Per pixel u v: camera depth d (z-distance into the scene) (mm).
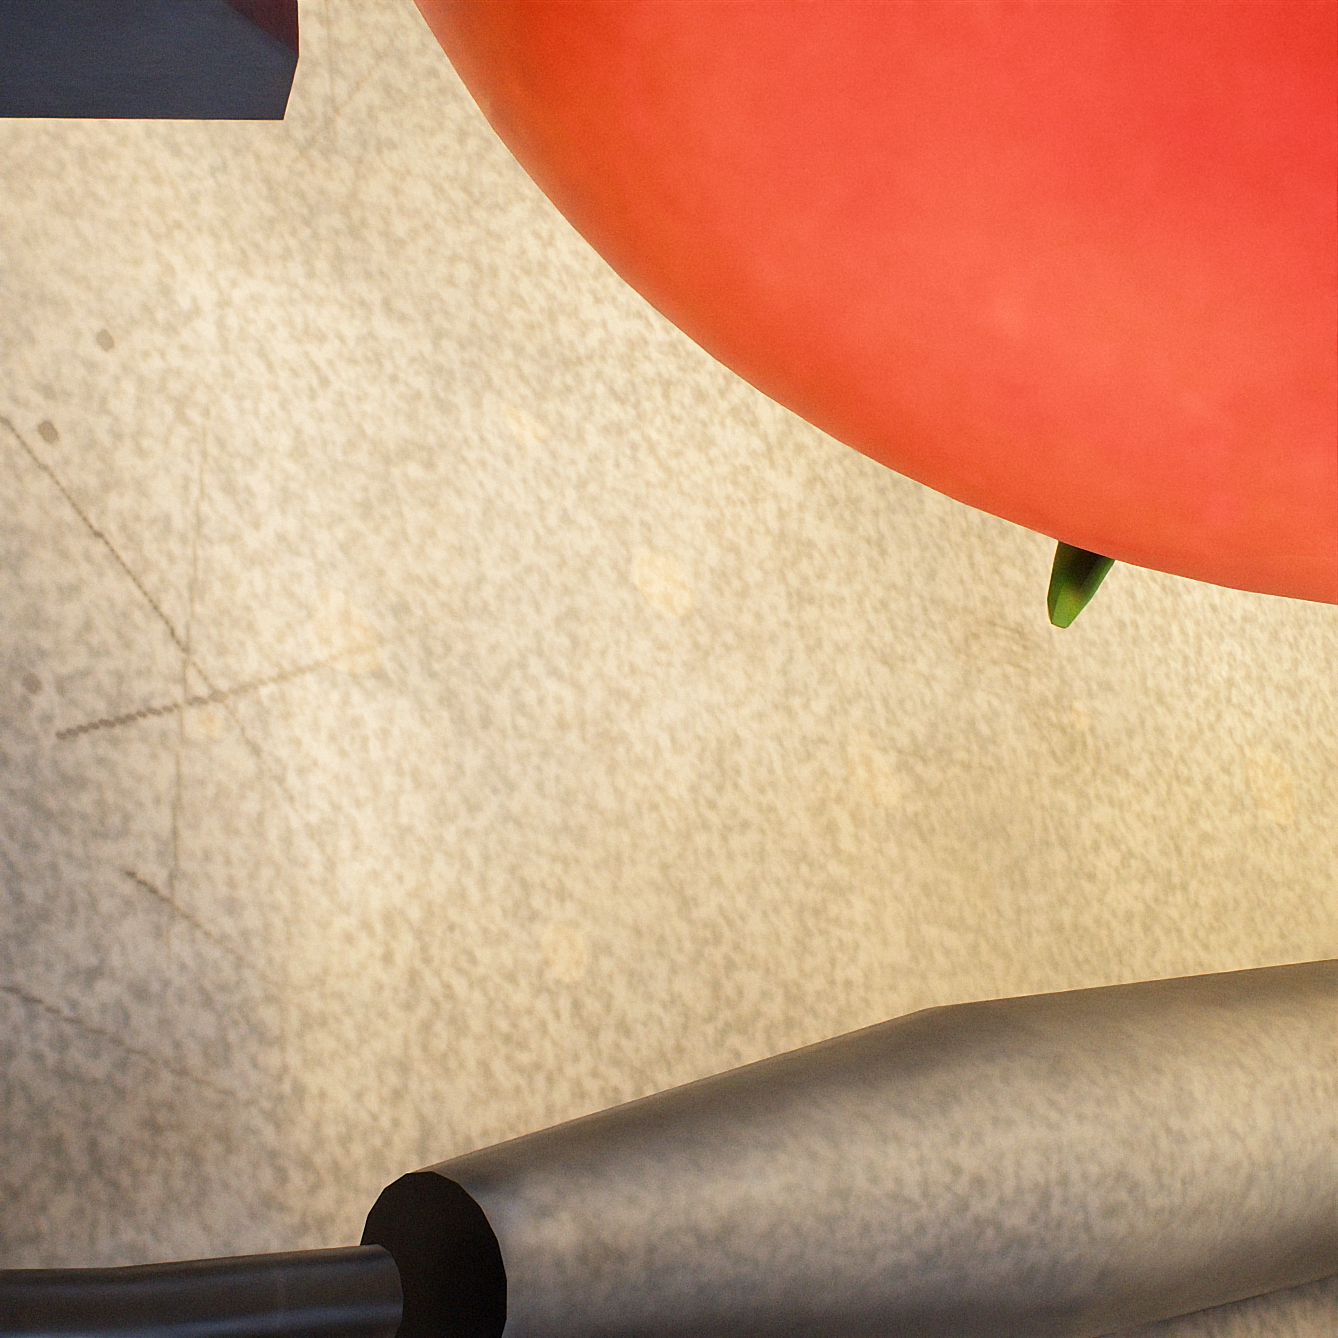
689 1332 139
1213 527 75
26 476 147
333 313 163
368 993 150
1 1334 124
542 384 172
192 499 153
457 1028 153
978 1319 150
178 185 159
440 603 161
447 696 160
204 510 153
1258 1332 184
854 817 176
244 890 147
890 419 76
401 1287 133
